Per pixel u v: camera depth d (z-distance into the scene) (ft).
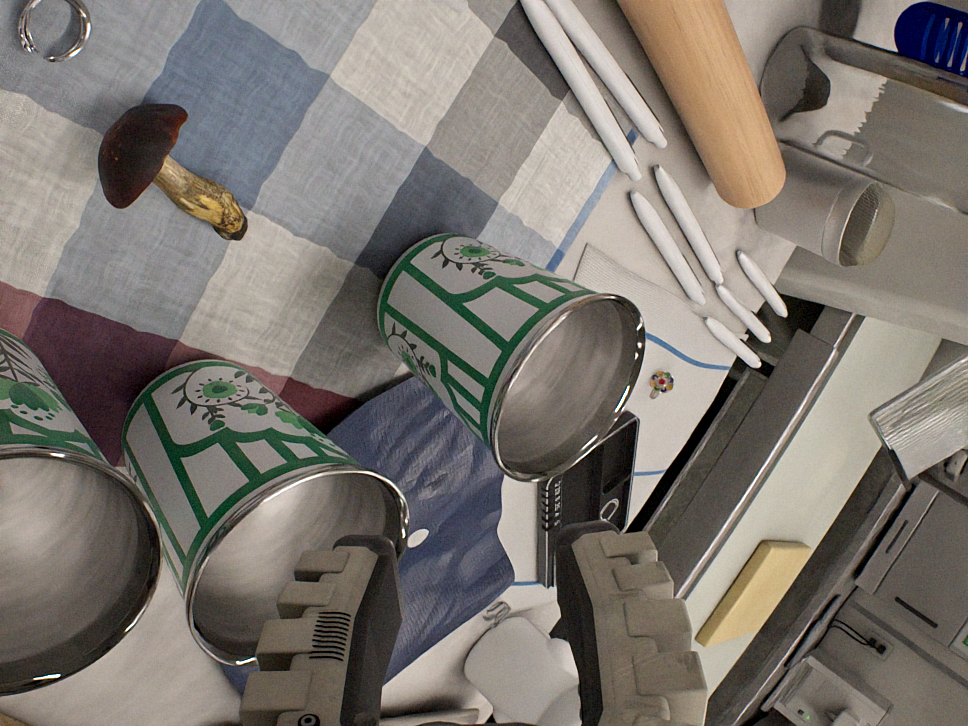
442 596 1.462
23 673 0.569
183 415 0.783
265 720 0.373
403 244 1.041
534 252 1.236
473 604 1.524
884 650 8.490
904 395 2.182
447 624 1.489
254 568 0.878
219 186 0.771
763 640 7.459
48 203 0.693
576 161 1.198
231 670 1.179
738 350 1.904
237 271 0.886
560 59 1.029
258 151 0.829
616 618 0.426
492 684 1.722
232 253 0.870
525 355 0.816
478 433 0.907
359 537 0.520
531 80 1.050
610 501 1.853
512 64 1.013
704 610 2.739
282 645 0.418
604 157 1.238
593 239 1.331
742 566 2.801
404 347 0.993
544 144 1.131
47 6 0.600
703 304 1.675
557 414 1.048
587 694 0.379
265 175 0.849
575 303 0.839
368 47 0.856
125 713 1.102
